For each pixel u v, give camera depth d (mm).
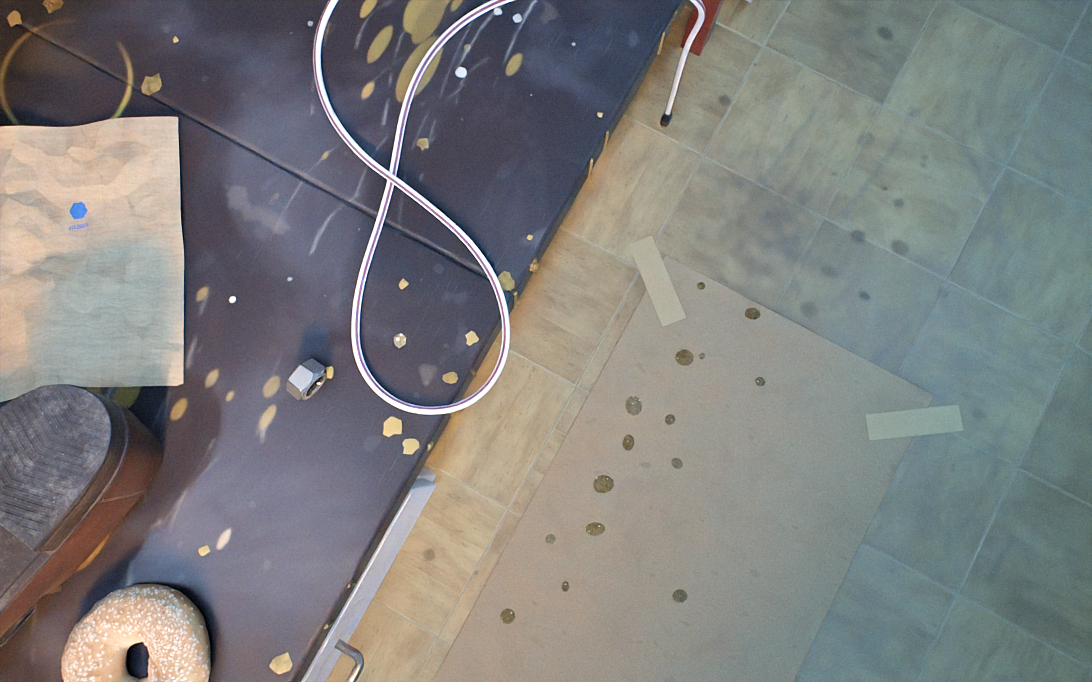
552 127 594
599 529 1431
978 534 1436
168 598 529
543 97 598
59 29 604
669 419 1458
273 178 589
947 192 1522
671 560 1425
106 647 520
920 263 1503
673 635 1408
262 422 565
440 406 562
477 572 1426
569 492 1441
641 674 1399
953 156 1531
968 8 1572
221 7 607
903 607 1417
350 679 980
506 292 578
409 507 976
